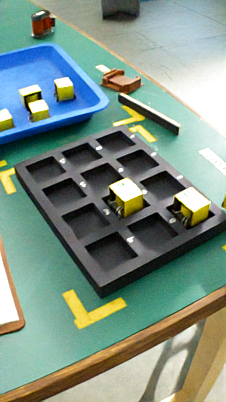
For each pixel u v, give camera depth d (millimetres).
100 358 369
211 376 796
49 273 440
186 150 590
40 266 447
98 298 417
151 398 1045
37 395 353
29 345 378
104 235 449
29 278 435
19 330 390
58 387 362
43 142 610
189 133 621
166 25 3014
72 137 617
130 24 3026
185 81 2303
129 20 3101
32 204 516
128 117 654
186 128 631
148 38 2798
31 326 393
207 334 698
